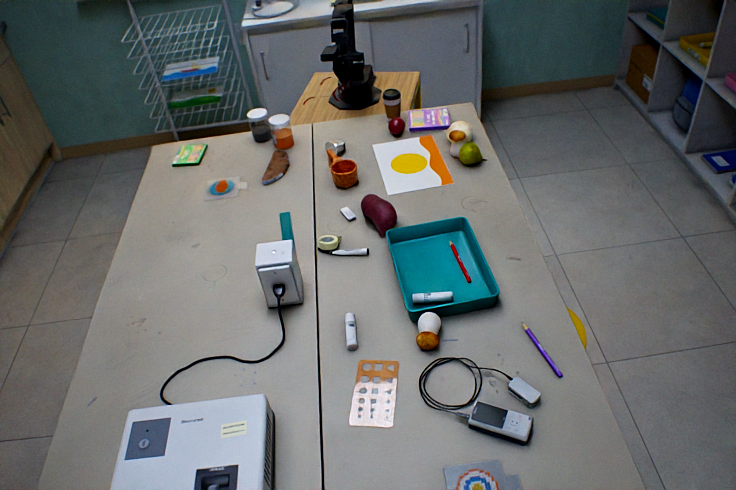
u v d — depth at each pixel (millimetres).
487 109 3556
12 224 3067
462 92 3187
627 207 2754
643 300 2318
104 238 2956
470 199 1712
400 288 1470
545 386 1217
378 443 1157
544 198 2862
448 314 1381
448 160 1872
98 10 3042
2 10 2977
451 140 1925
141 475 1041
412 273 1502
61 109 3395
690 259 2460
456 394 1224
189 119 3531
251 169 1942
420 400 1222
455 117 2070
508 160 3132
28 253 2926
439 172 1825
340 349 1343
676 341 2153
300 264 1571
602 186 2891
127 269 1623
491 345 1311
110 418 1256
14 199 3008
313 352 1344
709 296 2297
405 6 2805
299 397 1255
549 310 1370
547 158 3113
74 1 2995
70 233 3018
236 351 1367
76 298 2640
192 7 3089
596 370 2096
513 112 3503
